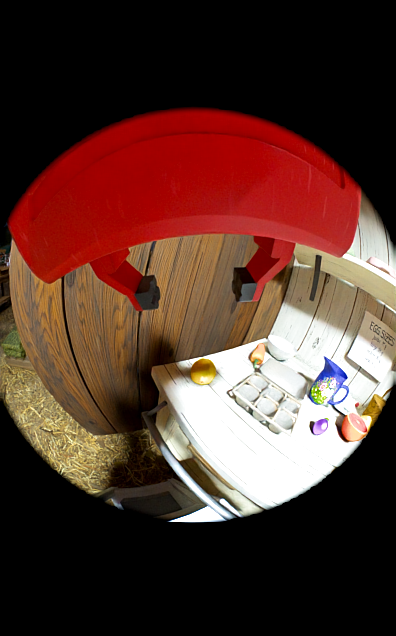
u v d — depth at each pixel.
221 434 0.135
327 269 0.295
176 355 0.426
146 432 0.581
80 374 0.245
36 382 0.341
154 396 0.466
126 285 0.061
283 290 0.514
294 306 0.498
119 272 0.059
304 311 0.453
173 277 0.304
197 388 0.231
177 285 0.319
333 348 0.309
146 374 0.387
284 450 0.082
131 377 0.356
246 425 0.153
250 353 0.422
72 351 0.219
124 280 0.061
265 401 0.187
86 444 0.258
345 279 0.238
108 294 0.232
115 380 0.323
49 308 0.148
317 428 0.088
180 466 0.095
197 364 0.240
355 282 0.186
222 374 0.289
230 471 0.066
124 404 0.388
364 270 0.099
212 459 0.090
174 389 0.215
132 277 0.067
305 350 0.435
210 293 0.394
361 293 0.181
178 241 0.267
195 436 0.128
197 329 0.441
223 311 0.464
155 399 0.480
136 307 0.074
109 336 0.268
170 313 0.343
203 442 0.118
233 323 0.538
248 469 0.064
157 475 0.262
